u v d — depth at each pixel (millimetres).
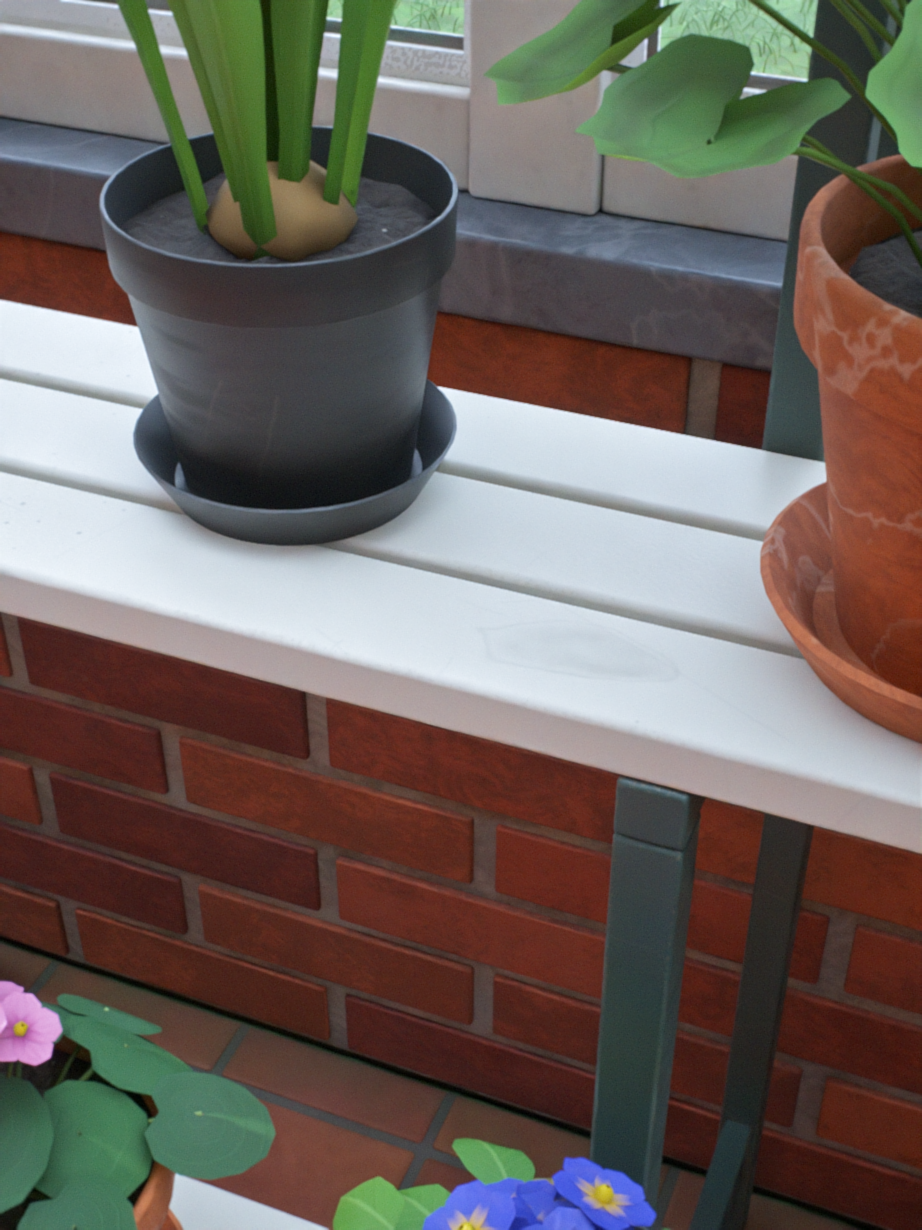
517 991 1011
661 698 439
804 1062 956
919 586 405
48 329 607
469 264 728
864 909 868
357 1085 1096
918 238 419
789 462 533
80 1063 565
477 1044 1055
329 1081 1099
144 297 453
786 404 530
